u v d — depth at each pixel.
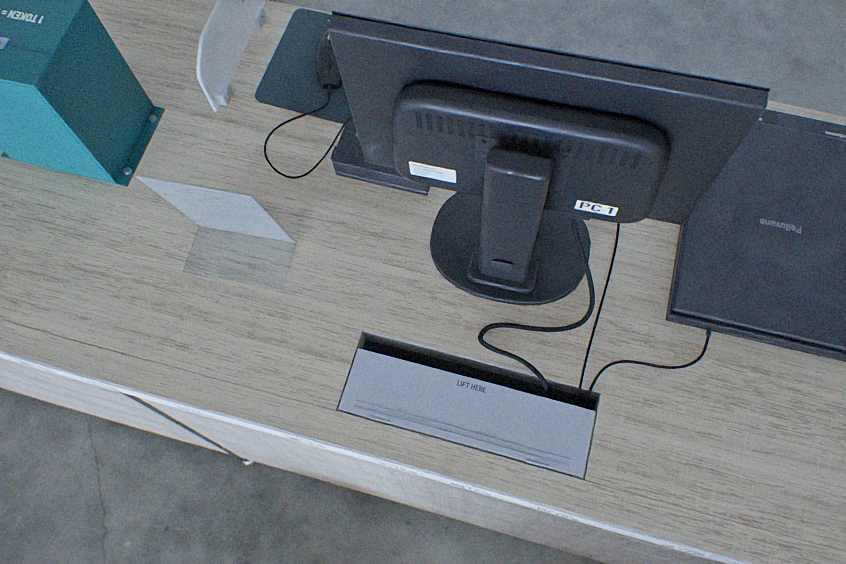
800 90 2.283
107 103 1.082
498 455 0.984
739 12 2.403
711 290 1.010
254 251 1.106
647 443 0.979
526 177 0.781
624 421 0.991
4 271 1.109
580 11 2.428
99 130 1.079
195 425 1.406
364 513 1.865
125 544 1.860
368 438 0.995
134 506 1.894
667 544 0.945
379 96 0.861
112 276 1.099
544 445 0.983
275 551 1.840
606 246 1.086
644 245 1.085
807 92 2.279
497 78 0.769
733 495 0.951
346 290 1.076
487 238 0.939
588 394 1.005
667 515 0.944
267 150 1.171
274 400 1.019
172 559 1.842
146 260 1.107
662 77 0.723
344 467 1.372
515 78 0.761
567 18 2.419
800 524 0.934
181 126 1.193
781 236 1.036
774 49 2.344
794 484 0.952
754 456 0.968
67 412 1.992
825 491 0.947
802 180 1.067
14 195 1.158
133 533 1.869
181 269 1.099
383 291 1.073
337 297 1.073
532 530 1.472
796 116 1.123
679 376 1.010
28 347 1.062
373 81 0.834
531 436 0.988
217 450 1.832
